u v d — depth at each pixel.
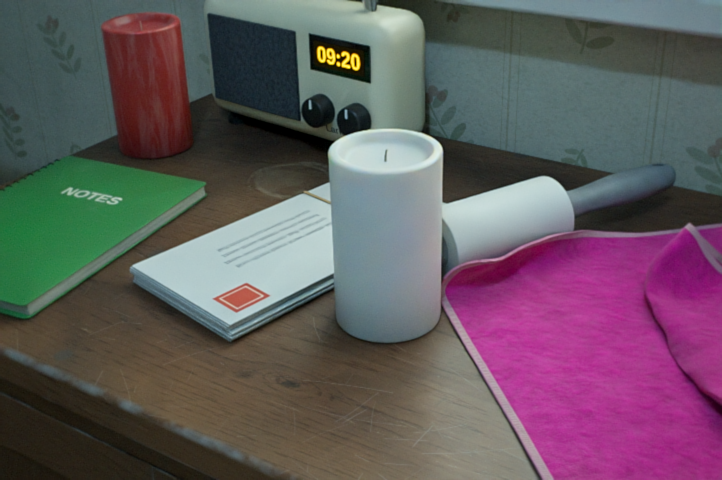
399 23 0.793
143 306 0.646
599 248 0.693
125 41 0.820
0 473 0.726
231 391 0.560
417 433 0.522
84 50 1.156
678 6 0.711
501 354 0.581
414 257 0.574
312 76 0.836
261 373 0.575
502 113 0.875
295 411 0.542
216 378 0.571
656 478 0.482
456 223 0.637
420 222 0.566
